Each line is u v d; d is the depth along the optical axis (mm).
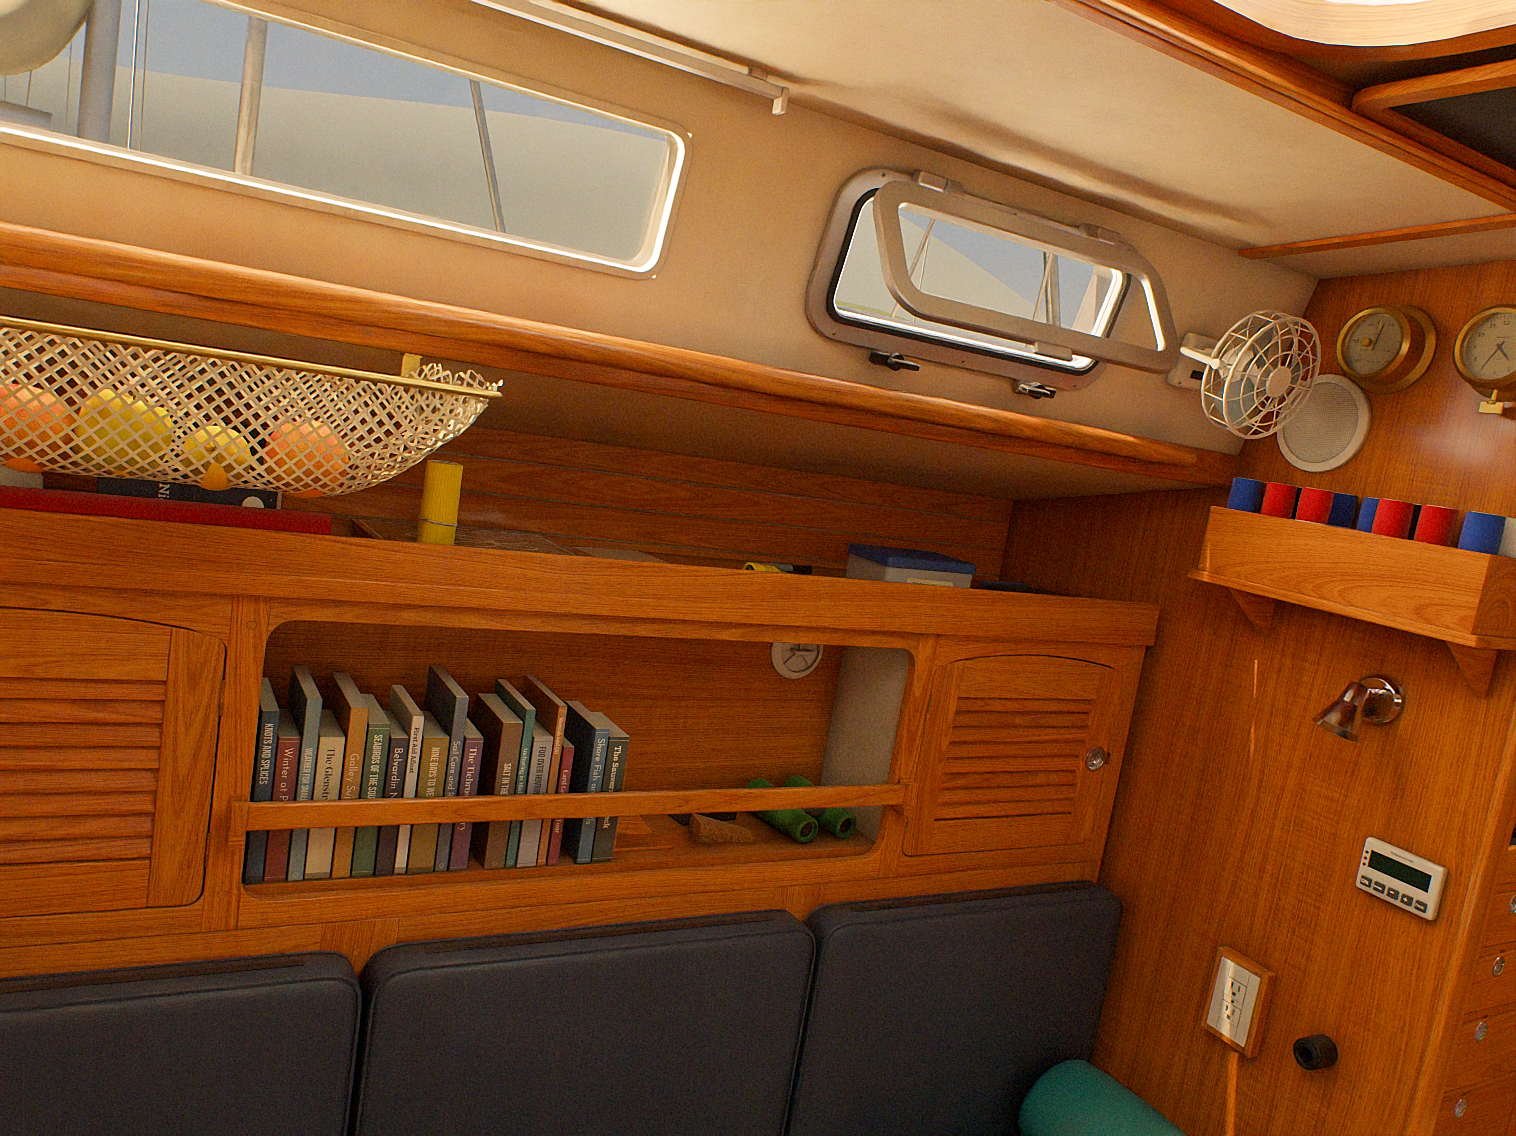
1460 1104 2388
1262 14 872
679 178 1210
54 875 1169
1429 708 1514
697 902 1568
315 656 1459
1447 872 1477
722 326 1316
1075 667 1841
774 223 1285
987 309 1286
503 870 1435
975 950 1738
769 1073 1589
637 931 1477
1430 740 1509
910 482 2063
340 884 1336
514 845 1444
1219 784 1791
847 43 1045
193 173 1016
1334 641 1640
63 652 1135
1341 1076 1579
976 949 1739
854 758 1816
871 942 1635
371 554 1252
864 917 1639
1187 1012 1810
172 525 1151
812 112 1245
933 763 1731
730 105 1202
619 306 1251
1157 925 1874
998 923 1757
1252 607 1703
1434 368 1542
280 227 1071
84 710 1160
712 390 1328
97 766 1173
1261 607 1713
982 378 1515
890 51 1050
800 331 1363
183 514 1221
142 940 1223
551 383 1311
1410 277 1581
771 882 1623
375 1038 1297
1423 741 1517
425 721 1419
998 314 1293
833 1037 1635
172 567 1157
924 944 1685
